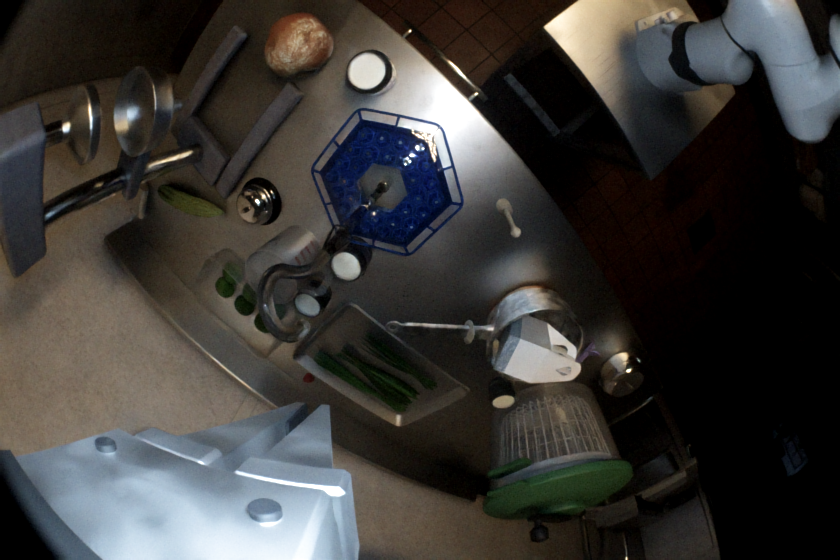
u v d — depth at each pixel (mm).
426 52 1067
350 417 709
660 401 1499
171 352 462
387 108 379
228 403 505
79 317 296
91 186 184
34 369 143
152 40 627
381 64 312
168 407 385
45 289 231
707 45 218
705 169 1118
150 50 661
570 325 483
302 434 89
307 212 458
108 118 521
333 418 668
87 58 360
